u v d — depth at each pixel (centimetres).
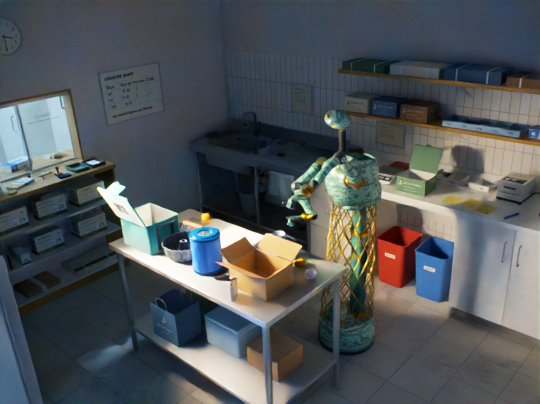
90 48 461.9
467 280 391.9
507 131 377.1
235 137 581.1
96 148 489.1
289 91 527.6
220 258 317.0
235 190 620.6
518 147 398.5
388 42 440.7
